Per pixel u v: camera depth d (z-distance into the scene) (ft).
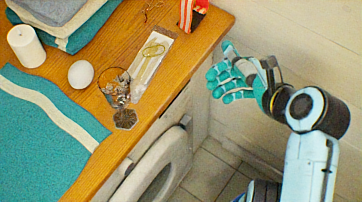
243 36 4.298
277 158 5.896
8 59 3.974
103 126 3.605
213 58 4.959
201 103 5.529
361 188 5.121
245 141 6.114
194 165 6.552
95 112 3.693
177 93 3.853
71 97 3.768
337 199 5.715
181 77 3.822
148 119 3.645
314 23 3.563
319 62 3.895
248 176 6.444
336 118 2.187
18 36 3.680
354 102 4.015
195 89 5.005
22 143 3.568
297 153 2.183
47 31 3.778
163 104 3.711
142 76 3.818
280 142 5.500
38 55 3.834
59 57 3.965
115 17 4.154
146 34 4.049
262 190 3.327
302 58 3.998
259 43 4.225
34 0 3.547
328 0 3.292
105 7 4.000
